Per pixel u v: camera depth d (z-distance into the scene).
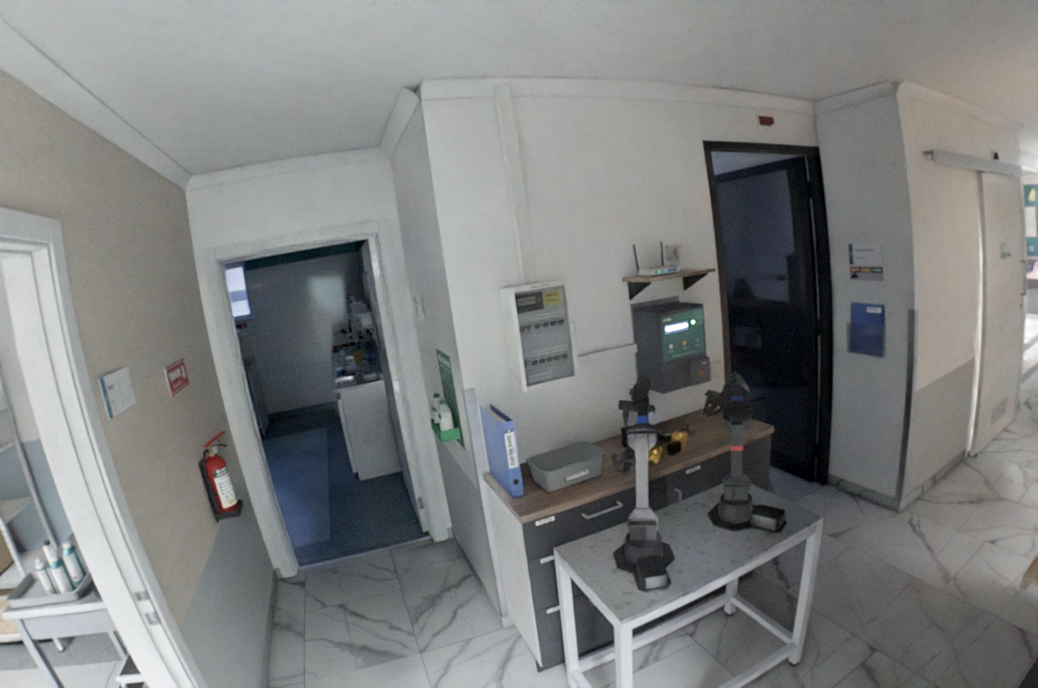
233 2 1.009
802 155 2.831
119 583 1.179
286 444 5.830
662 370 2.219
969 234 2.515
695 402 2.561
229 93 1.568
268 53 1.345
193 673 1.312
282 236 2.757
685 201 2.389
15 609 1.283
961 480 2.606
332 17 1.219
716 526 1.702
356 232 2.893
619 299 2.329
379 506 3.945
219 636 1.685
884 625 1.748
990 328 2.669
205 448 2.219
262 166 2.635
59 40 0.877
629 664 1.366
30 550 2.403
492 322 2.142
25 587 1.413
